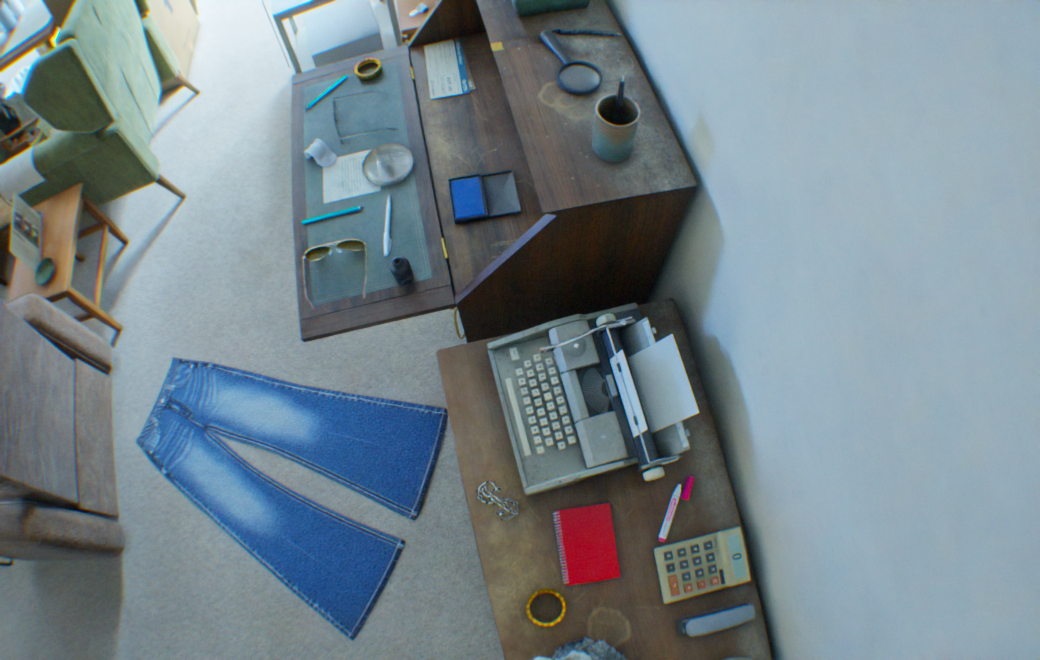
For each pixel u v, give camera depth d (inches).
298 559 68.23
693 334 47.98
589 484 43.58
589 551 41.50
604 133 36.46
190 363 77.80
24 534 46.11
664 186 38.22
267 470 72.50
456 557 68.56
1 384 45.41
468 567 68.10
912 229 18.94
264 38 102.26
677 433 40.53
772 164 28.91
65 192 70.18
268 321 80.01
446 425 74.47
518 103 40.97
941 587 18.77
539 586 40.92
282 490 71.39
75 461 60.78
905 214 19.16
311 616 65.66
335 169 53.05
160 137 94.21
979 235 15.14
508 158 52.83
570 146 39.47
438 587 67.22
